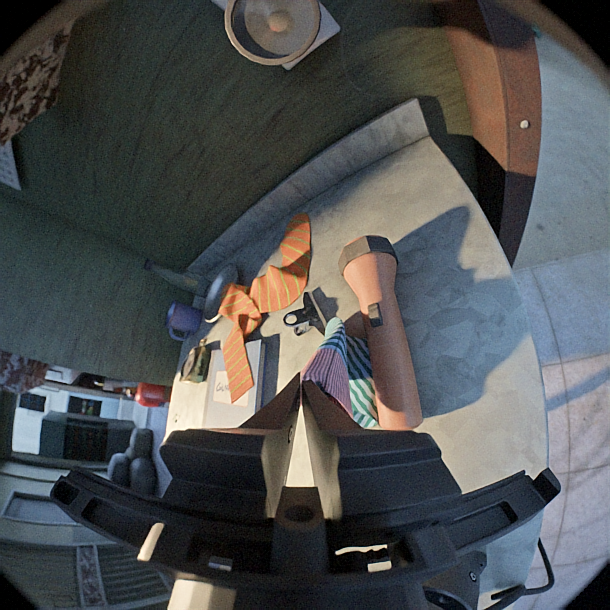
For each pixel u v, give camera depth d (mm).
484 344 122
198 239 489
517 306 111
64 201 311
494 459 91
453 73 130
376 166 260
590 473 215
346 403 115
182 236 476
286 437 72
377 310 146
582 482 223
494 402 105
